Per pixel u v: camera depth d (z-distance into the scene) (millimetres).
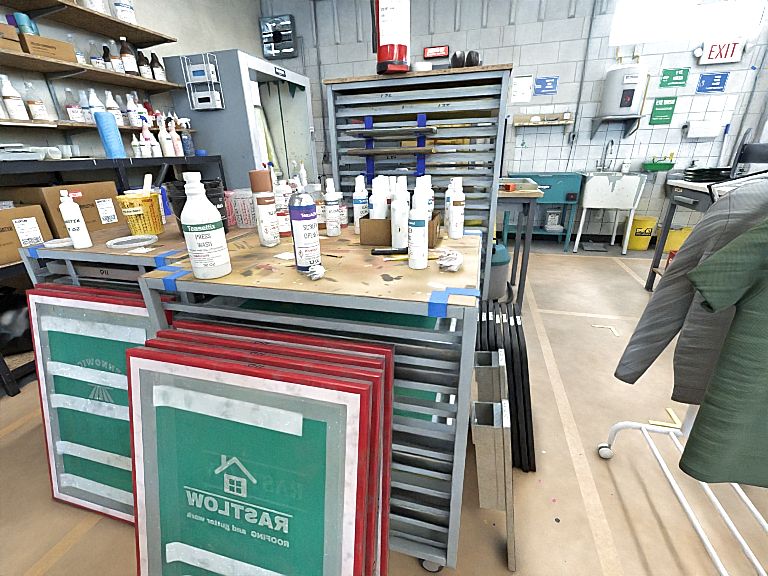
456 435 785
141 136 2489
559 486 1285
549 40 3826
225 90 3002
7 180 2237
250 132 3083
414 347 777
